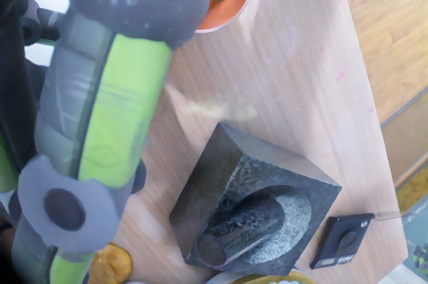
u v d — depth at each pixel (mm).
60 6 242
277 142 381
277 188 333
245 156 274
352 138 443
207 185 293
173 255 327
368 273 528
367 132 456
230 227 243
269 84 366
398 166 1909
